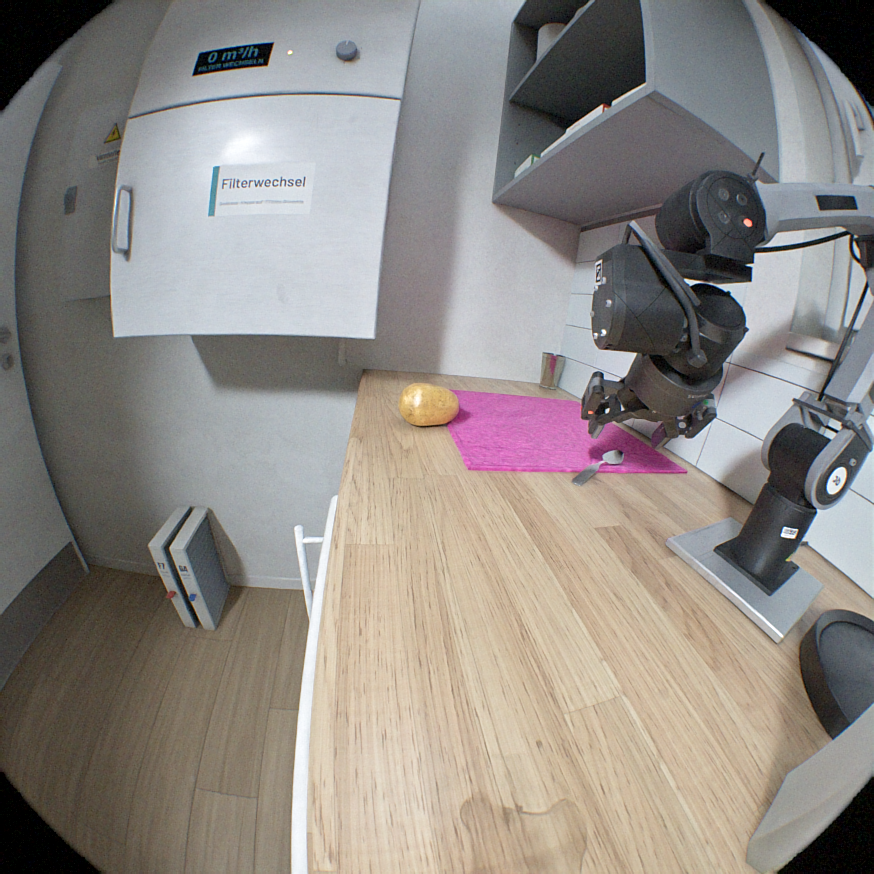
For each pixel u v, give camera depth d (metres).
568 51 0.423
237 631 0.994
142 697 0.652
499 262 0.894
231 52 0.325
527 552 0.289
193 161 0.414
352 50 0.367
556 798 0.106
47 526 0.778
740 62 0.192
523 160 0.757
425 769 0.120
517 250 0.886
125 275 0.467
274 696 0.811
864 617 0.149
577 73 0.492
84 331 0.721
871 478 0.219
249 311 0.555
